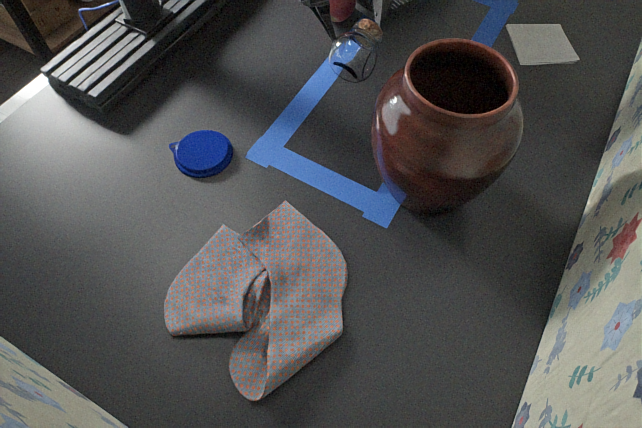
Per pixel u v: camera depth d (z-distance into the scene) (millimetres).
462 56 558
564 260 631
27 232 638
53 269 611
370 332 576
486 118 484
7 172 688
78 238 635
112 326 574
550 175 704
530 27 874
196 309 569
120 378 543
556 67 825
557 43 856
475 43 538
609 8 913
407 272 618
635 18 899
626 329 376
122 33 789
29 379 397
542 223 660
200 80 792
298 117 753
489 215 665
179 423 519
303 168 701
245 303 584
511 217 664
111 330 571
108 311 583
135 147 716
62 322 575
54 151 710
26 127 733
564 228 657
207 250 625
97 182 682
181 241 635
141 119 745
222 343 566
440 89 638
